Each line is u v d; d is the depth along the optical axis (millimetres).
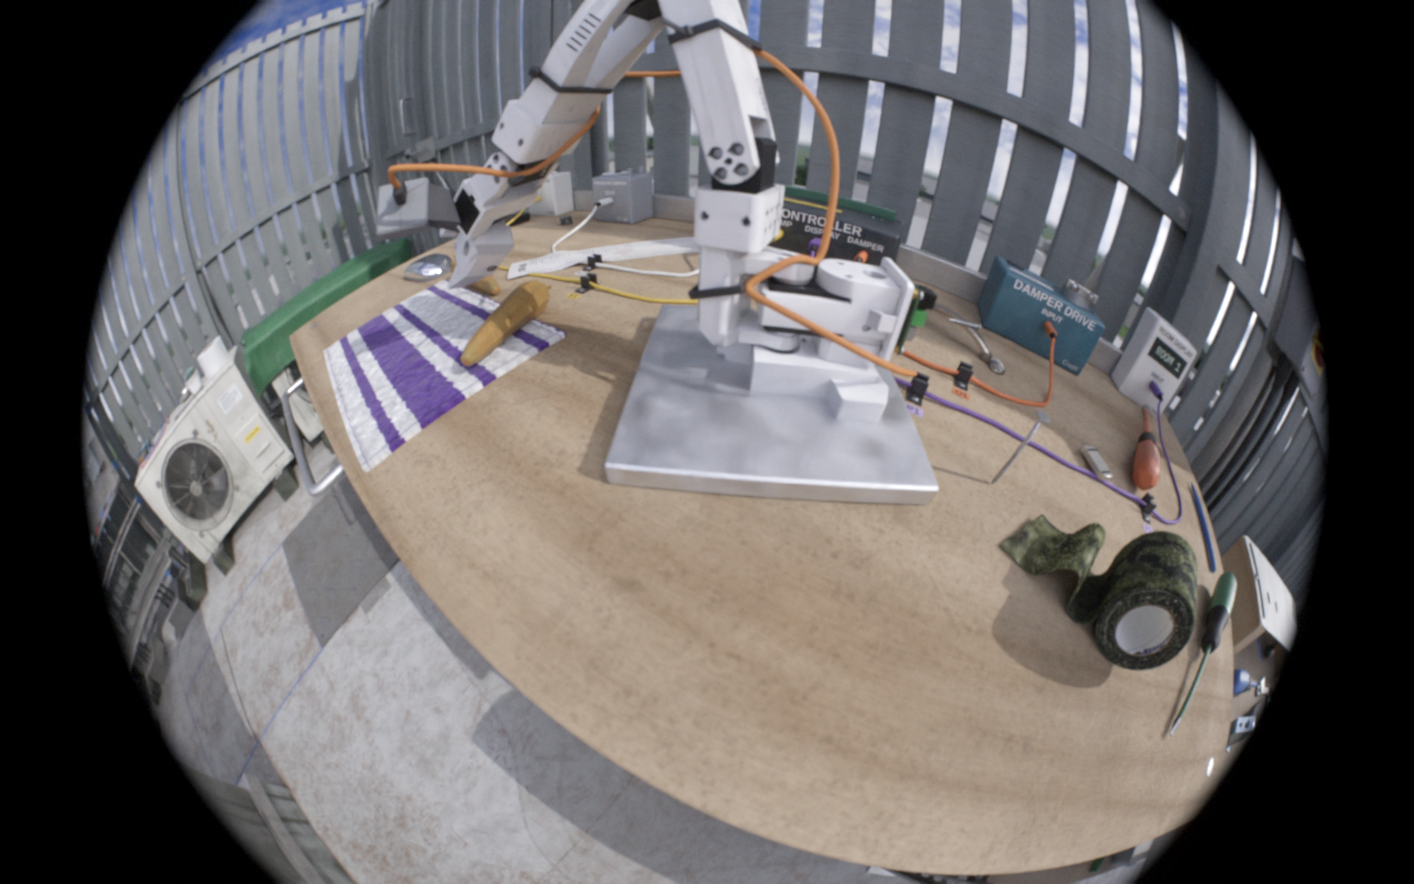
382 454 191
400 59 612
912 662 128
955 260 554
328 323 354
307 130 655
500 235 236
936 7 250
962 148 418
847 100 463
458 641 770
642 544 169
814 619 145
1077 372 307
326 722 470
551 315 322
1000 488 195
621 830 494
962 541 170
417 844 323
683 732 111
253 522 839
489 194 186
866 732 109
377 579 836
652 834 494
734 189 158
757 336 213
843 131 508
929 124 422
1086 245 376
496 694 692
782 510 185
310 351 301
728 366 241
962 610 143
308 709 468
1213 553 112
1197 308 215
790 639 139
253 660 464
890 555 166
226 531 664
